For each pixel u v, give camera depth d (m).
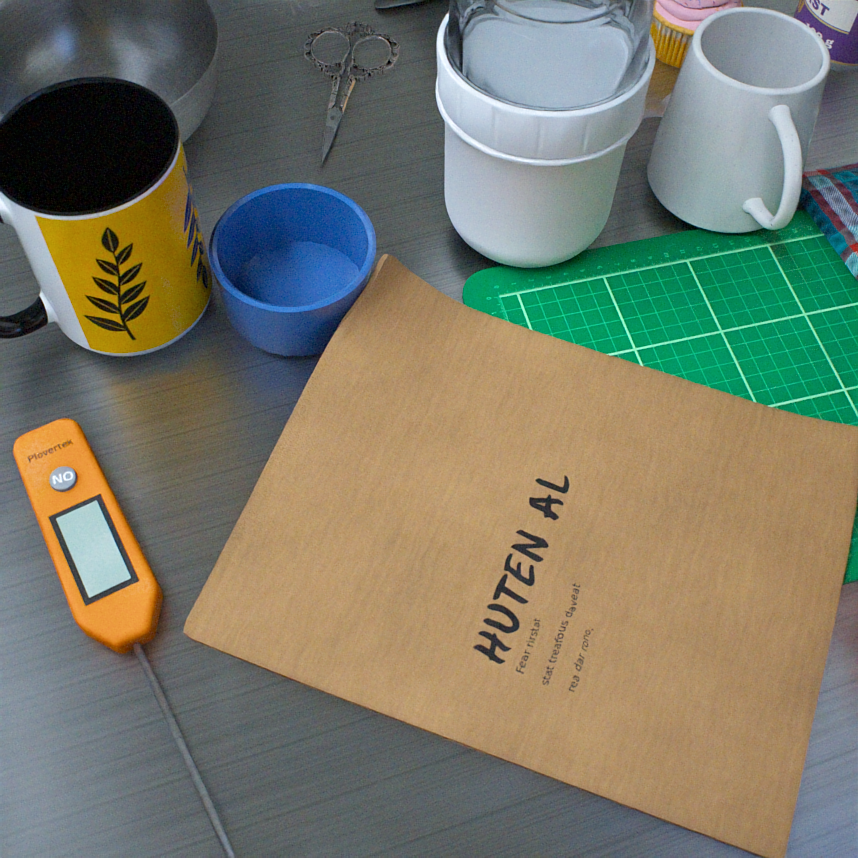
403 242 0.606
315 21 0.698
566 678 0.477
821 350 0.573
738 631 0.489
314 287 0.584
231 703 0.473
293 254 0.595
